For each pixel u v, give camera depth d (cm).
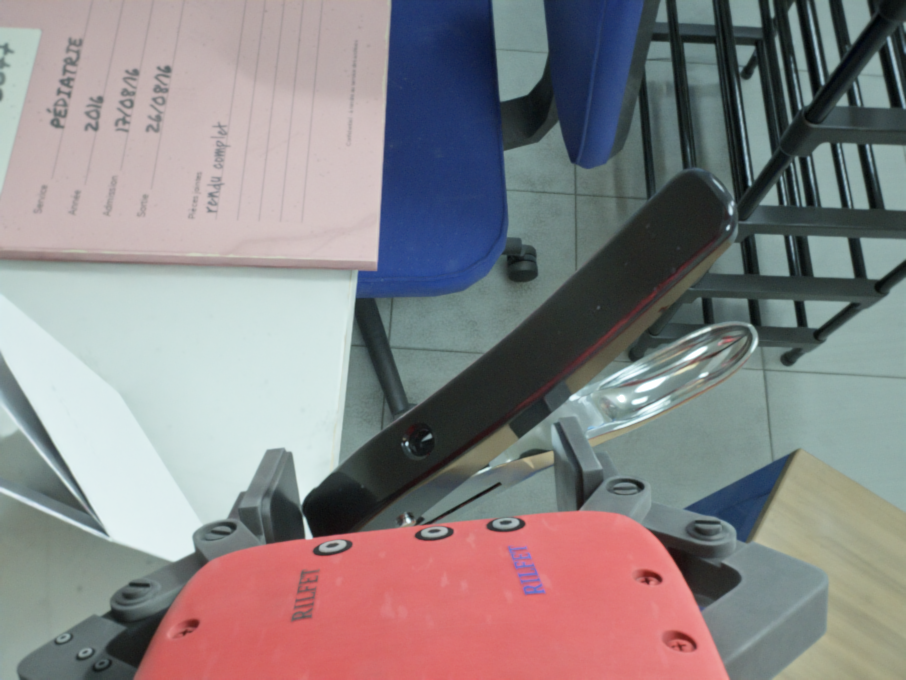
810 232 85.2
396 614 13.1
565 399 19.8
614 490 19.2
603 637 12.2
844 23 94.9
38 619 39.3
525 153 138.5
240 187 47.2
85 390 34.9
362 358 123.4
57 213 46.0
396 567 14.7
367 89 50.2
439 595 13.5
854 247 103.3
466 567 14.4
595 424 24.7
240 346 45.0
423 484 20.3
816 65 71.2
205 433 43.1
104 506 25.2
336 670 11.8
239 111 49.1
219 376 44.3
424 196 80.7
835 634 53.7
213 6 52.0
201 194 46.9
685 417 122.5
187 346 44.8
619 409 25.6
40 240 45.3
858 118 68.7
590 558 14.5
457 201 80.9
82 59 50.0
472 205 81.1
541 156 138.5
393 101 84.3
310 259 45.8
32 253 45.4
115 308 45.4
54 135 47.9
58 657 15.9
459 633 12.4
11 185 46.5
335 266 46.6
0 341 26.4
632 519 17.7
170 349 44.7
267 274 46.7
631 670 11.4
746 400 124.0
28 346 29.9
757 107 144.5
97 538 40.8
